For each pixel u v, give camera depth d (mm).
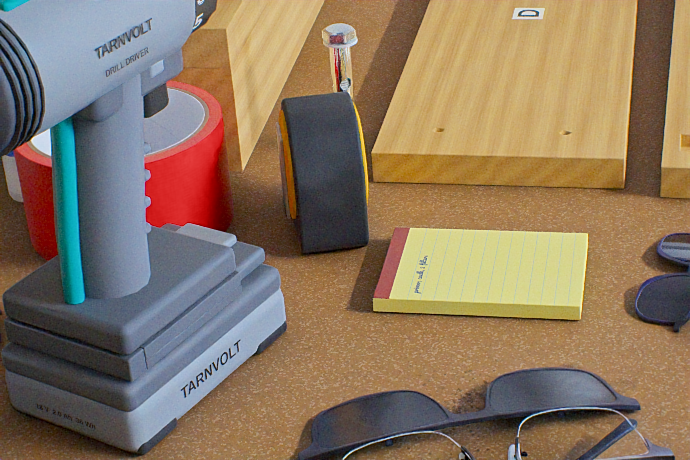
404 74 947
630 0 1028
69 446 668
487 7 1035
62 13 580
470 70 945
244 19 885
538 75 931
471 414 648
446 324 732
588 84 915
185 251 686
